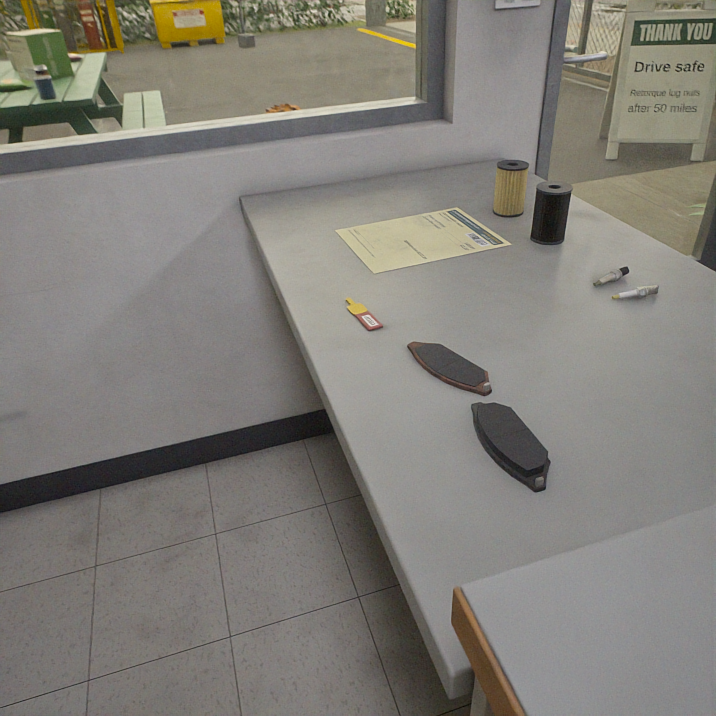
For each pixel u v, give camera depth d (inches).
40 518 65.71
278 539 61.89
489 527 23.07
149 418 66.07
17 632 54.61
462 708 47.44
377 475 25.60
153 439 67.72
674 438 26.63
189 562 60.05
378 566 58.64
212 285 59.95
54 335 57.79
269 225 49.51
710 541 16.51
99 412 63.78
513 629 14.67
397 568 22.66
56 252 53.76
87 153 52.39
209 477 69.68
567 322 35.00
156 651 52.51
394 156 58.50
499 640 14.46
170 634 53.76
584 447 26.42
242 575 58.51
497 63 56.67
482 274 40.51
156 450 68.46
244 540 61.98
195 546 61.64
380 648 51.79
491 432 26.52
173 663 51.54
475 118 58.92
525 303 37.04
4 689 50.36
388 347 33.70
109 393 62.93
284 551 60.62
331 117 57.03
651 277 39.06
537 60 57.69
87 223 53.24
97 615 55.66
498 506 23.90
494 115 59.35
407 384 30.79
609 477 24.90
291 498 66.43
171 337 61.64
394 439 27.42
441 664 19.26
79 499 67.77
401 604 55.15
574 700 13.24
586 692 13.37
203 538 62.44
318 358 33.12
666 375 30.41
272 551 60.68
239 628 53.93
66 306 56.64
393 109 58.40
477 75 56.70
